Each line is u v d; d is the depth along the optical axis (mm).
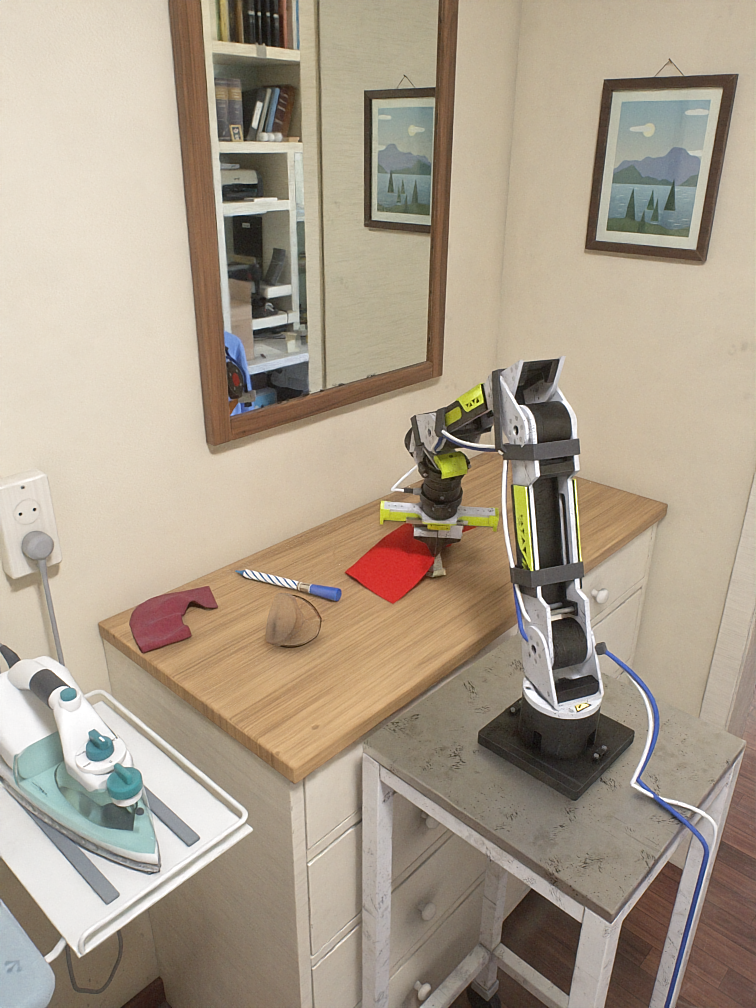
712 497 1546
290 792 951
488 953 1448
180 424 1204
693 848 1056
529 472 893
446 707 1040
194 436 1231
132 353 1108
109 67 970
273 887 1063
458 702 1049
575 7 1439
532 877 831
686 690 1719
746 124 1308
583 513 1560
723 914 1752
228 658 1112
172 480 1224
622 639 1680
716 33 1297
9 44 881
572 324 1639
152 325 1119
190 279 1143
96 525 1146
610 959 808
